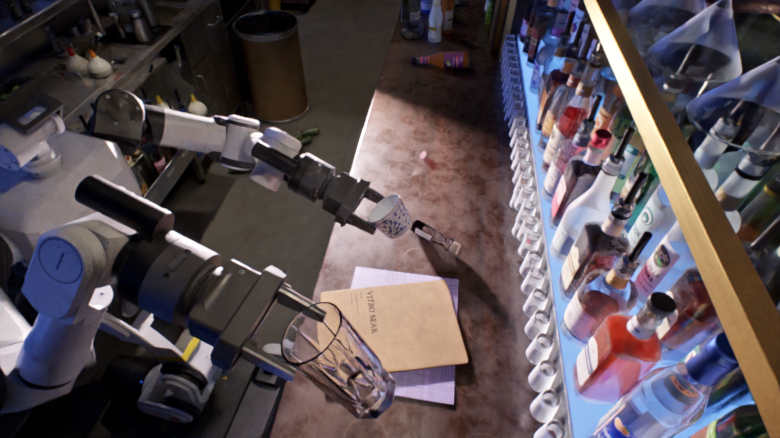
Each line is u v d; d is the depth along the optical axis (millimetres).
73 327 508
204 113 2220
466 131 1468
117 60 2103
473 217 1196
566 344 839
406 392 867
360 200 947
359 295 1017
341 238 1144
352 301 1006
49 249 439
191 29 2440
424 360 908
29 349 518
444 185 1284
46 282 453
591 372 699
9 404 545
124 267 450
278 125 3243
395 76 1719
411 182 1294
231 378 1755
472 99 1604
